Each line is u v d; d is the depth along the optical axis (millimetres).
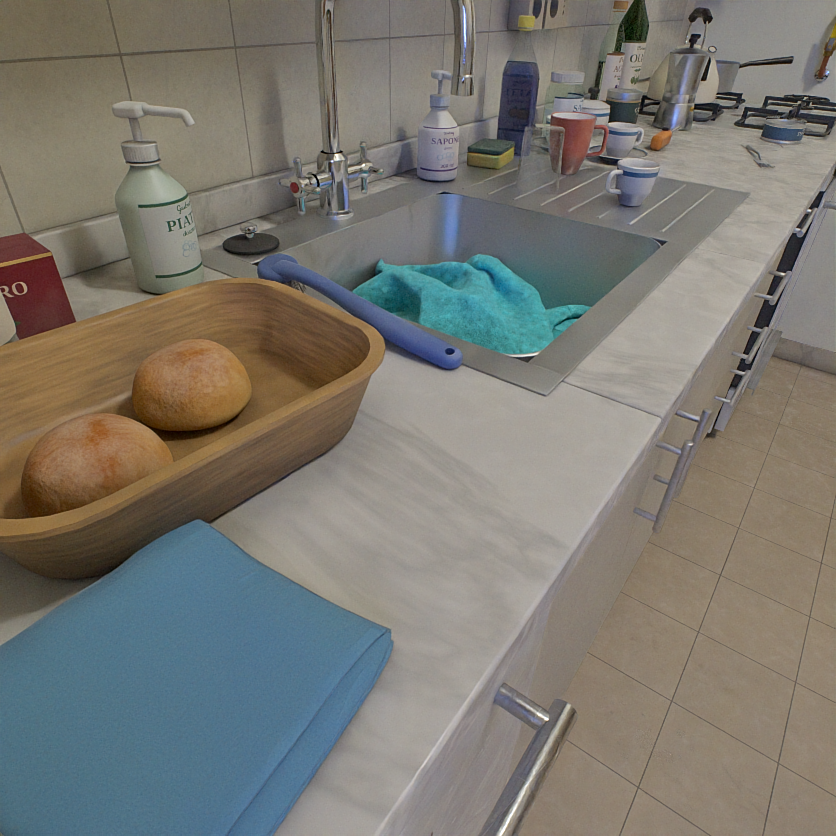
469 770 504
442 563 334
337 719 251
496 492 382
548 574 329
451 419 446
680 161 1160
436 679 278
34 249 502
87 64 589
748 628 1344
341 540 346
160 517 311
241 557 322
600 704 1192
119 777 228
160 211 561
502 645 293
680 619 1359
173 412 395
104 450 325
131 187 554
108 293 609
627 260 818
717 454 1853
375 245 849
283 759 237
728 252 753
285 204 846
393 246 883
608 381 495
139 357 448
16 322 504
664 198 932
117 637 276
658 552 1521
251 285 482
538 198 920
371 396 468
